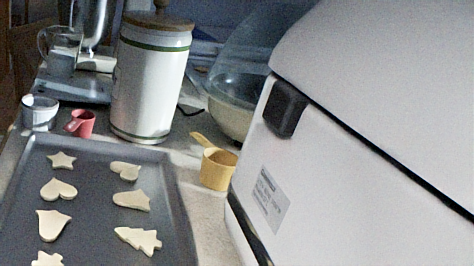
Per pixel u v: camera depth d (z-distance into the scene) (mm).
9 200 565
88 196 601
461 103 208
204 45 1977
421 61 242
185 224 526
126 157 717
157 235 534
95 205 583
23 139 751
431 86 227
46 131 789
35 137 737
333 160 293
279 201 361
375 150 258
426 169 213
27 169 655
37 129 782
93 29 1109
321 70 318
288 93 344
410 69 245
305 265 314
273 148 383
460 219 199
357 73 281
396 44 265
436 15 251
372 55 277
